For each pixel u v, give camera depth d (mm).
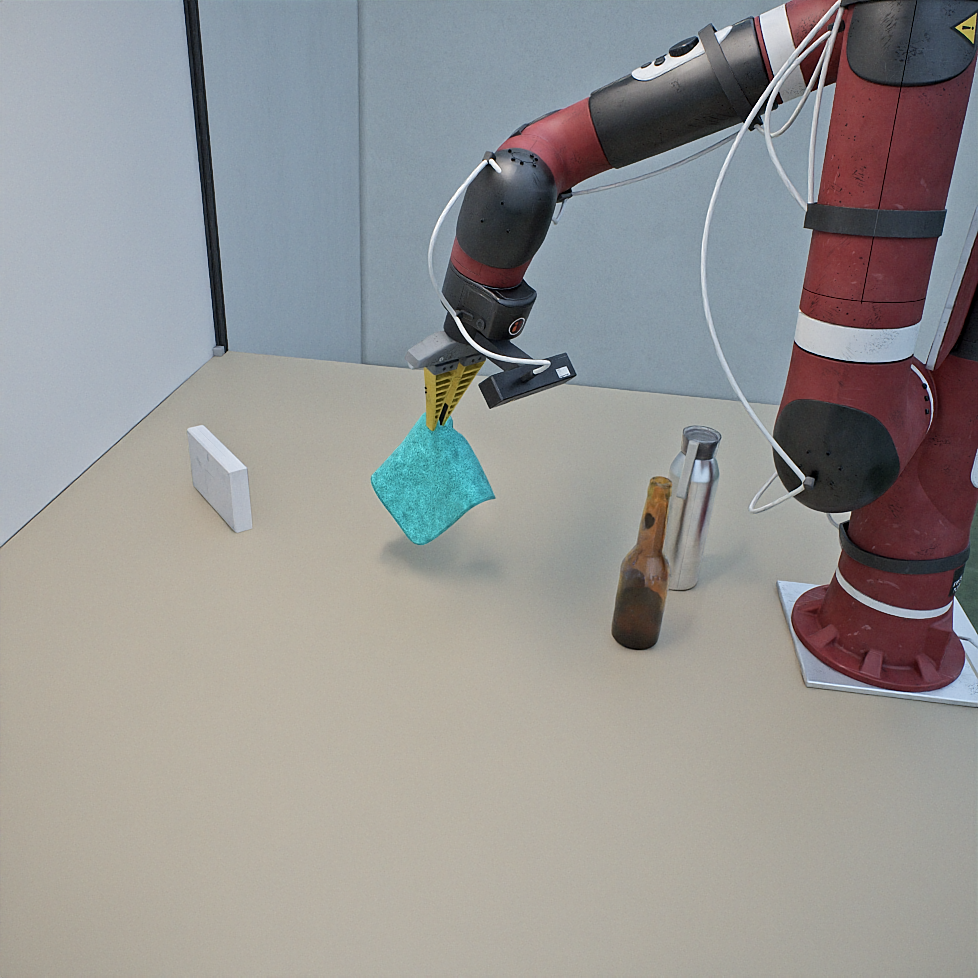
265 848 821
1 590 1135
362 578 1205
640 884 811
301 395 1728
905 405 833
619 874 819
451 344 1005
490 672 1053
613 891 803
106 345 1442
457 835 846
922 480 995
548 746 954
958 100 707
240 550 1247
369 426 1624
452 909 777
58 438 1332
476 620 1139
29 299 1224
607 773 925
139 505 1336
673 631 1143
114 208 1421
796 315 3479
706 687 1052
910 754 976
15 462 1232
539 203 888
